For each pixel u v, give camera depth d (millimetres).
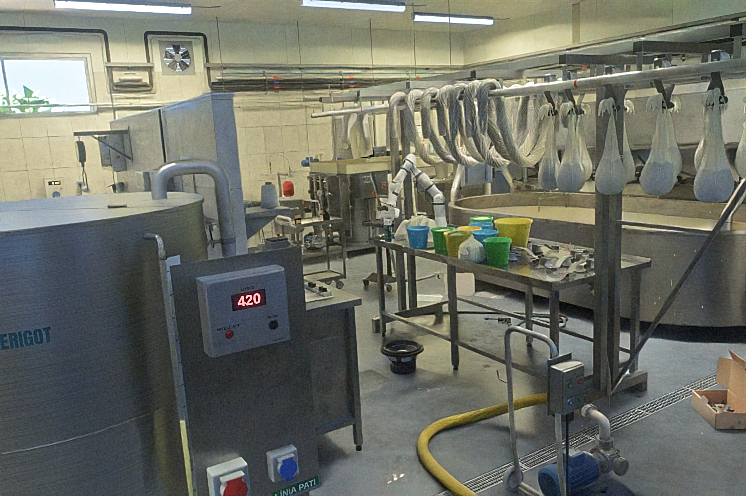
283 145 9440
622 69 3444
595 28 8602
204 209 3045
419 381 4310
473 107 3742
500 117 3729
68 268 1493
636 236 4807
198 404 1610
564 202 7483
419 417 3770
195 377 1596
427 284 6995
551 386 2472
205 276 1569
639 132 5319
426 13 8848
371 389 4222
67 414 1533
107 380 1580
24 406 1489
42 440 1516
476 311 5789
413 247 4743
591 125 5732
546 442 3389
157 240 1598
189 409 1599
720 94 2741
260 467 1729
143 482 1677
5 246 1423
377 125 10237
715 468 3048
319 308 3125
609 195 3597
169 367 1724
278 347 1710
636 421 3565
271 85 9216
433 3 8256
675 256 4655
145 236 1619
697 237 4568
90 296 1531
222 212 2081
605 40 8366
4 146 7535
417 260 8314
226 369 1638
